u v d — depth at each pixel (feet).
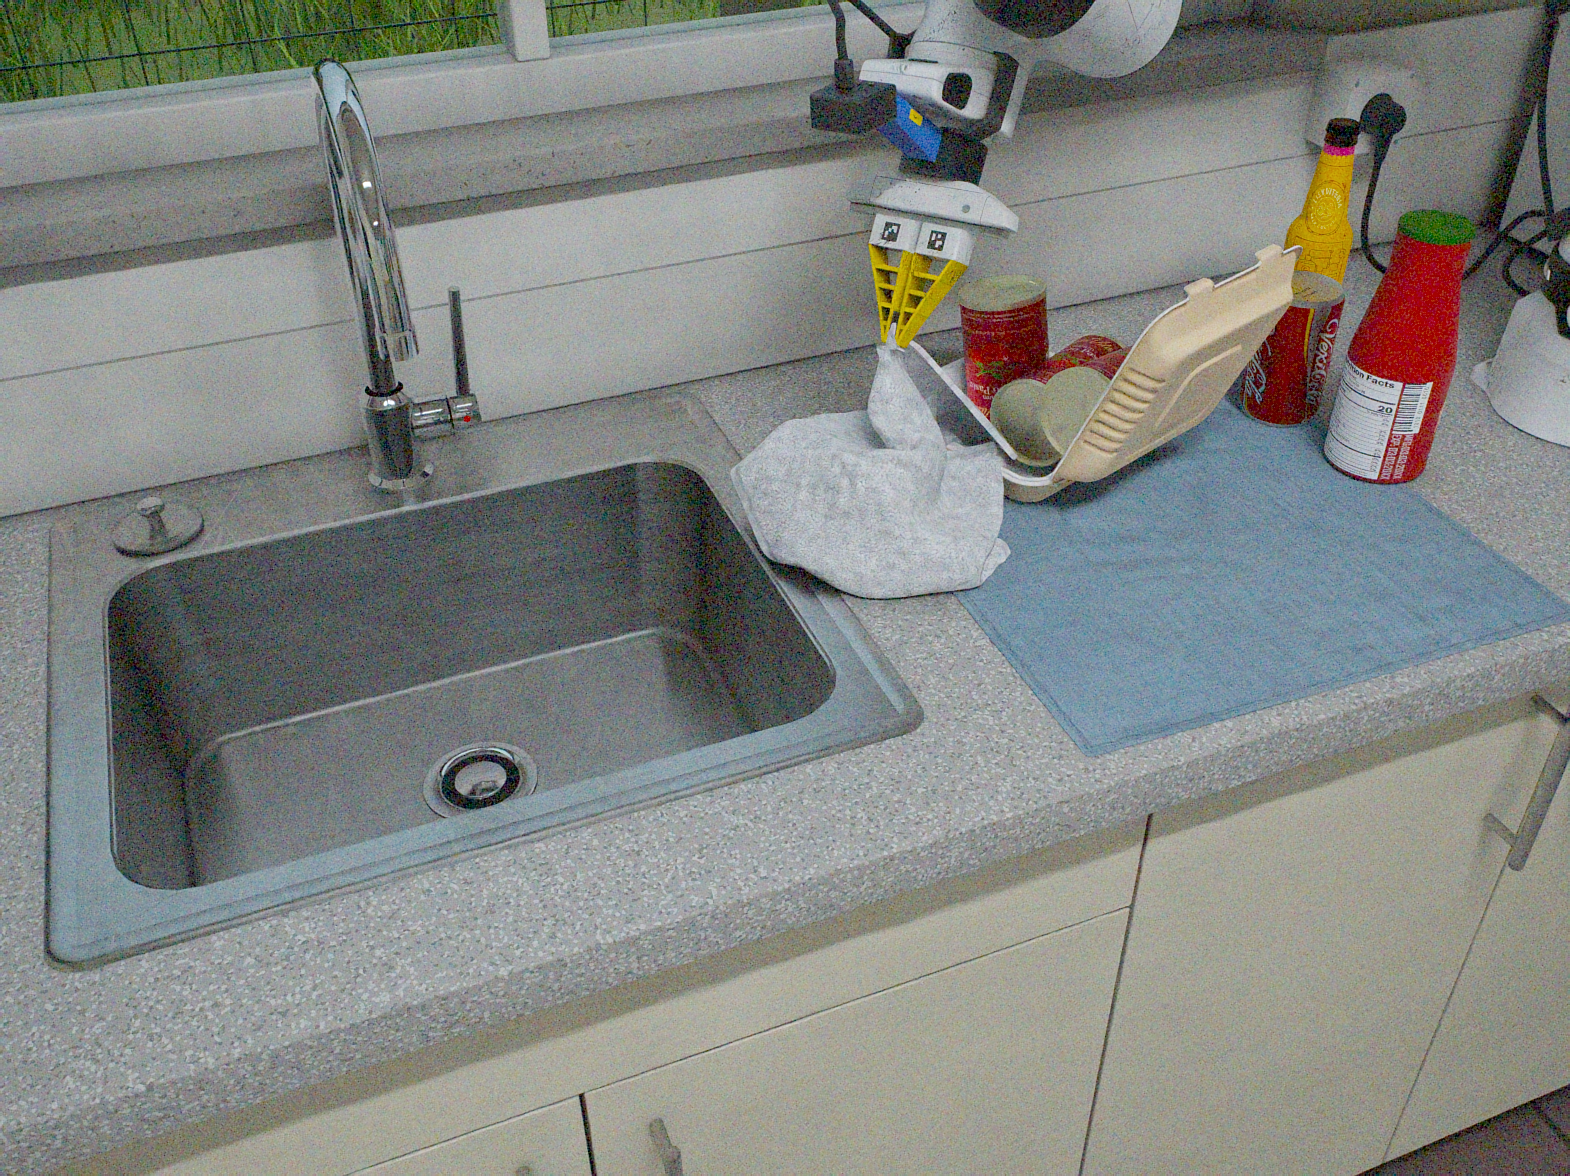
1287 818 3.527
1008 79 3.300
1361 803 3.618
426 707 4.014
